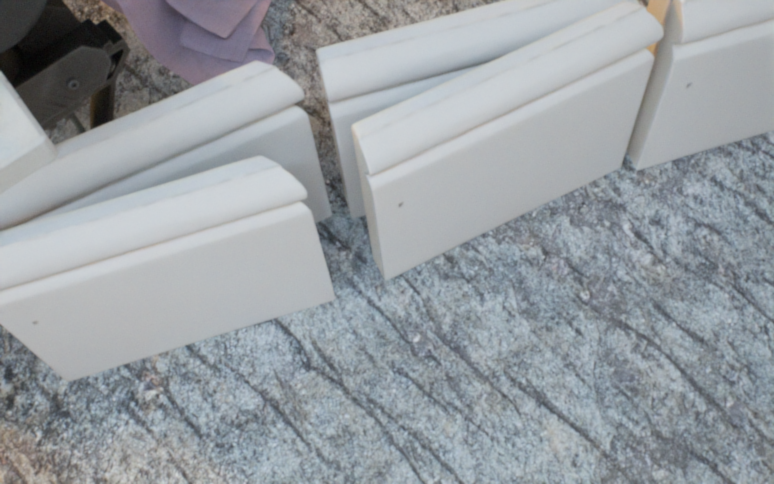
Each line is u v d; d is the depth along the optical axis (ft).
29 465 1.845
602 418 1.827
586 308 1.914
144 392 1.891
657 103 1.812
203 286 1.721
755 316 1.891
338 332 1.920
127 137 1.549
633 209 1.994
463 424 1.835
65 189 1.554
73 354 1.803
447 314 1.924
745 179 2.008
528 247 1.972
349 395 1.868
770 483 1.766
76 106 1.440
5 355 1.935
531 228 1.988
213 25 2.158
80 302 1.636
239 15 2.192
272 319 1.937
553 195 1.987
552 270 1.949
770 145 2.036
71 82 1.394
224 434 1.850
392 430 1.838
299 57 2.181
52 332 1.701
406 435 1.833
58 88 1.398
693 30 1.616
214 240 1.593
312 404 1.865
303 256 1.736
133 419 1.870
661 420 1.820
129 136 1.549
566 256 1.960
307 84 2.151
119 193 1.631
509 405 1.846
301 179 1.844
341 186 2.047
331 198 2.037
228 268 1.689
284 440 1.840
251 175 1.503
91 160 1.546
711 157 2.032
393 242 1.819
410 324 1.919
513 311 1.919
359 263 1.976
